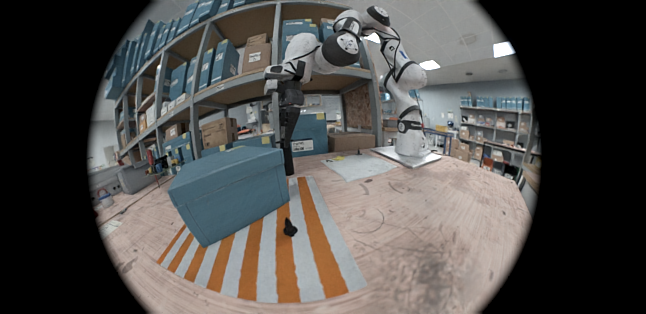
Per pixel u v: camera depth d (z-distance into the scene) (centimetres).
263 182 18.6
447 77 174.4
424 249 7.6
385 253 9.9
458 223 7.2
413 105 34.3
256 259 10.5
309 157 53.5
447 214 10.3
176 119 52.1
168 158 25.3
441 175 22.5
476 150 141.4
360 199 22.4
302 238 14.6
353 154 52.5
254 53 42.1
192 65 37.6
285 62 25.7
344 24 19.0
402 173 29.6
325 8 39.1
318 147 61.3
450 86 205.2
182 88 40.6
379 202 20.3
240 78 43.4
